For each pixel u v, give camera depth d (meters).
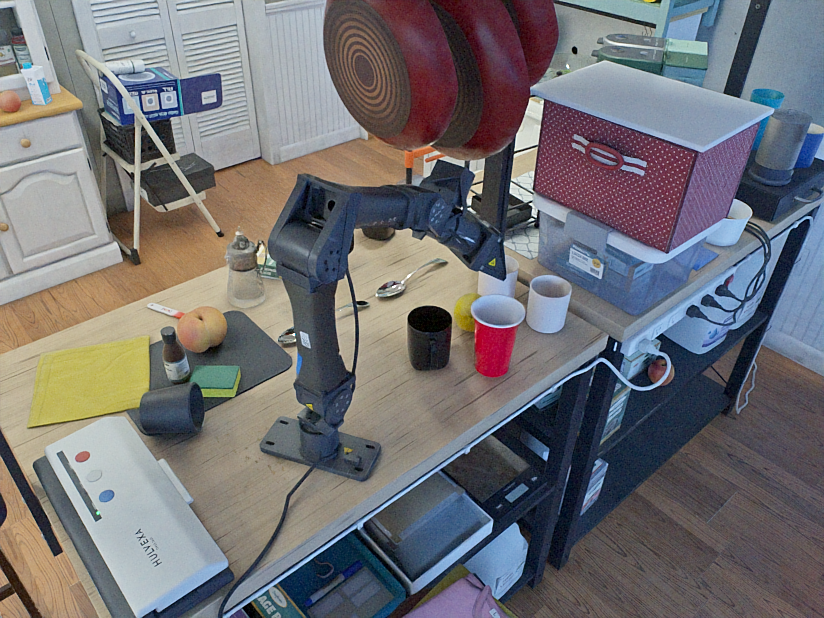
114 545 0.887
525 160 1.984
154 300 1.418
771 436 2.340
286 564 0.965
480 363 1.230
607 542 1.999
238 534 0.975
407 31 0.914
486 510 1.522
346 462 1.067
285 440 1.103
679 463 2.239
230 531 0.979
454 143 1.140
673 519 2.066
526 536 2.011
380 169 3.954
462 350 1.304
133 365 1.248
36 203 2.781
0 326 2.759
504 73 1.001
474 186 1.849
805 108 2.281
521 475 1.595
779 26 2.244
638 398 1.828
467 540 1.422
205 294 1.437
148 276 3.056
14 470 0.976
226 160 3.897
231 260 1.344
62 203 2.851
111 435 1.034
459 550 1.417
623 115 1.237
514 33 0.987
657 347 1.899
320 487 1.043
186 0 3.335
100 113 2.968
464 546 1.425
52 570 1.903
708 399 2.352
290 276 0.877
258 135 3.970
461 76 1.043
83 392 1.195
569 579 1.903
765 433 2.350
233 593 0.913
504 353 1.203
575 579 1.903
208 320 1.253
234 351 1.287
